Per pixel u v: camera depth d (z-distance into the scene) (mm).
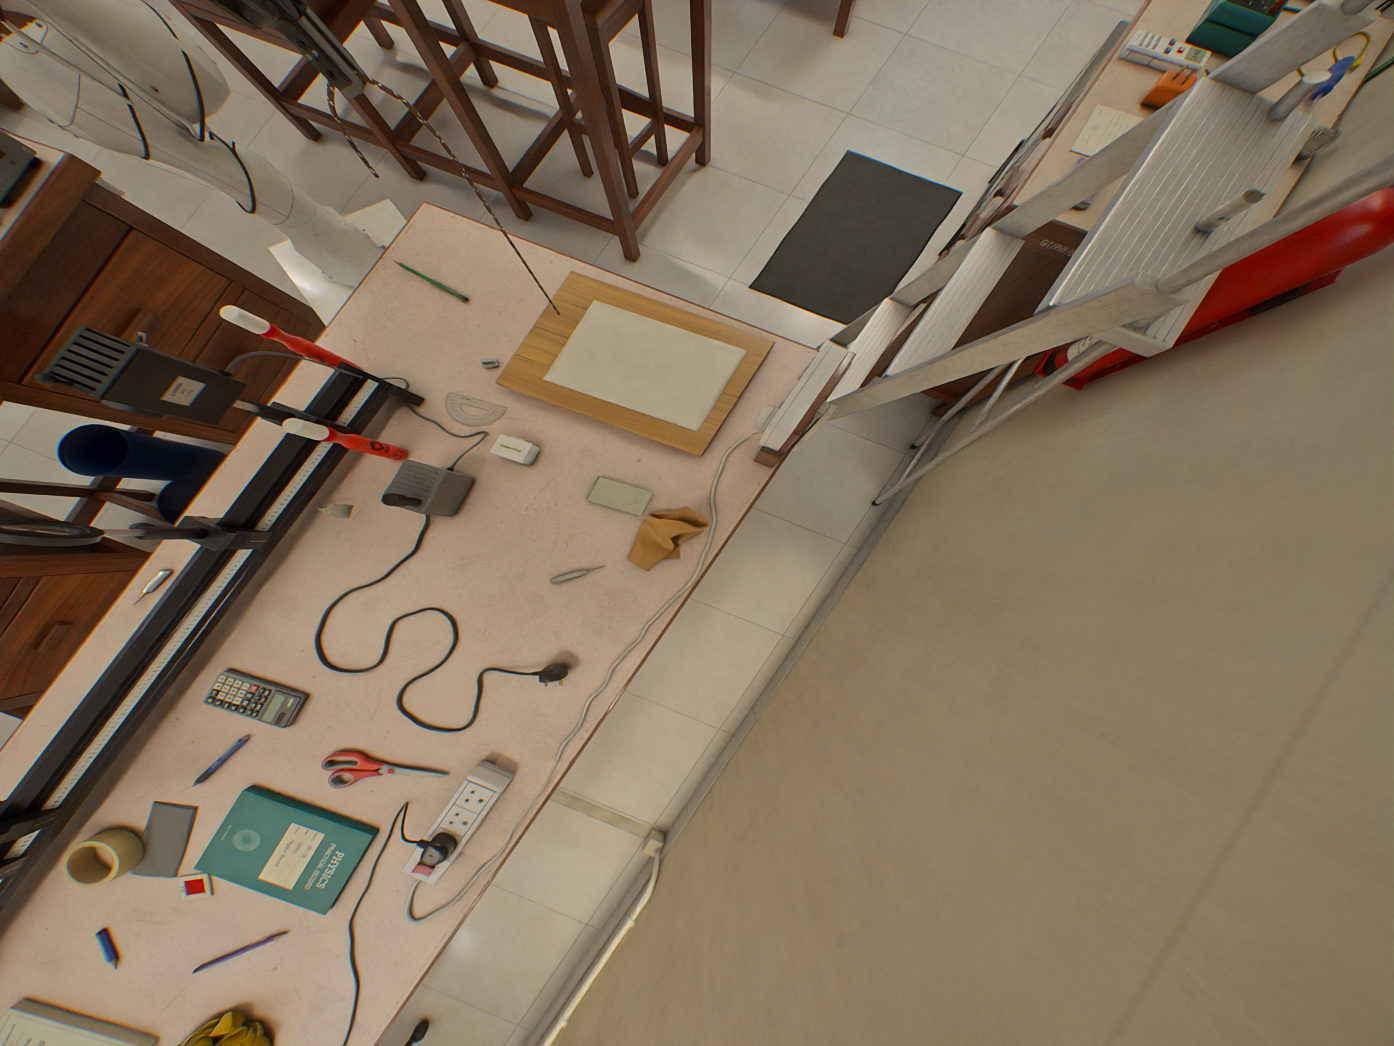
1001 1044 364
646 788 1422
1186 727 386
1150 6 701
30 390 729
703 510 594
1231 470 495
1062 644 549
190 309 852
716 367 581
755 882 818
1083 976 345
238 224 1545
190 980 560
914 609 919
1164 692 417
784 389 604
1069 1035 332
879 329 835
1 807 487
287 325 1017
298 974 560
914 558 1068
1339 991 248
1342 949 255
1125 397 738
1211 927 304
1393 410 395
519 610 587
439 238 619
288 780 574
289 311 1005
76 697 582
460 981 1388
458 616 587
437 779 574
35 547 948
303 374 608
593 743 1432
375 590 589
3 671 902
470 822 532
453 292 606
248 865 556
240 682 570
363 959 560
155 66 466
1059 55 1572
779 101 1565
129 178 1557
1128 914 345
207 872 556
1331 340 485
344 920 563
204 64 490
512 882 1406
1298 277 516
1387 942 245
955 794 552
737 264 1529
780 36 1580
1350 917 259
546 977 1388
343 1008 557
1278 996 264
